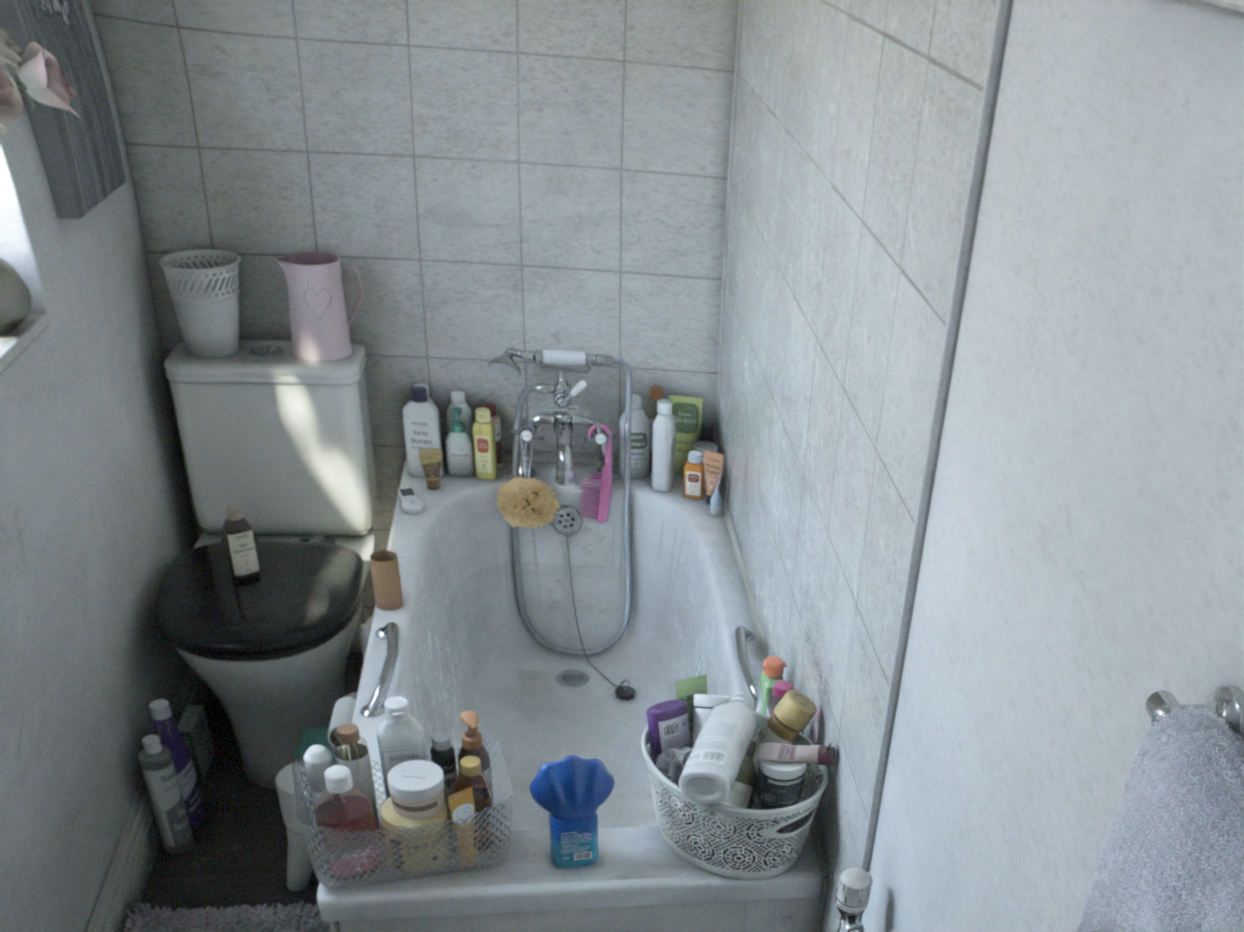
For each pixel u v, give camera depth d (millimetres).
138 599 2358
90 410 2093
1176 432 763
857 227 1499
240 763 2641
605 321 2664
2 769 1736
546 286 2593
